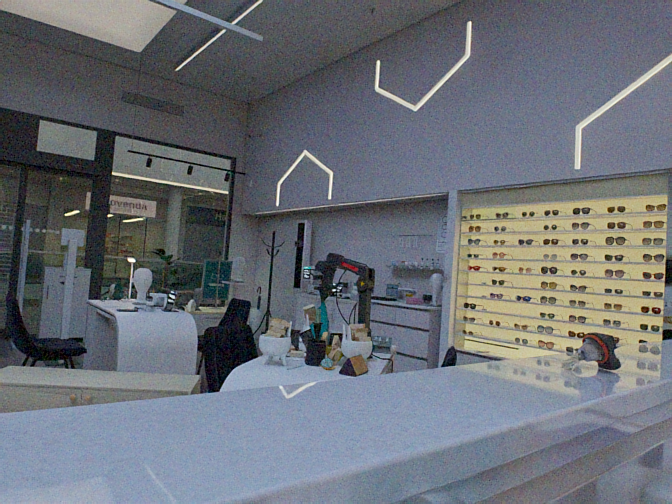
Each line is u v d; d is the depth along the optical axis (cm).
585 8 374.1
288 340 214.8
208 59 655.4
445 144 477.2
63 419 22.0
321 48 600.6
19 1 514.5
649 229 330.3
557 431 29.5
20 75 615.9
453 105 473.2
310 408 26.9
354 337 221.9
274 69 675.3
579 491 35.6
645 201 347.9
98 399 263.7
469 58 462.0
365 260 612.9
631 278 337.0
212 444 20.5
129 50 640.7
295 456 19.9
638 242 349.5
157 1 375.3
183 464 18.2
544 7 402.6
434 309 468.4
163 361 362.1
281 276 769.0
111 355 427.4
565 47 385.2
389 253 579.6
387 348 267.8
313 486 17.8
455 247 456.5
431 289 487.6
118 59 672.5
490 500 28.2
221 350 256.1
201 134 774.1
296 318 645.3
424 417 26.7
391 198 538.5
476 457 24.2
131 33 578.8
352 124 597.9
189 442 20.5
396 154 531.4
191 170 700.1
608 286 363.8
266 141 769.9
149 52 643.6
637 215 343.9
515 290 425.9
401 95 532.8
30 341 335.2
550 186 390.7
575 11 380.5
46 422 21.4
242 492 16.3
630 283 351.5
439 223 521.8
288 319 742.4
